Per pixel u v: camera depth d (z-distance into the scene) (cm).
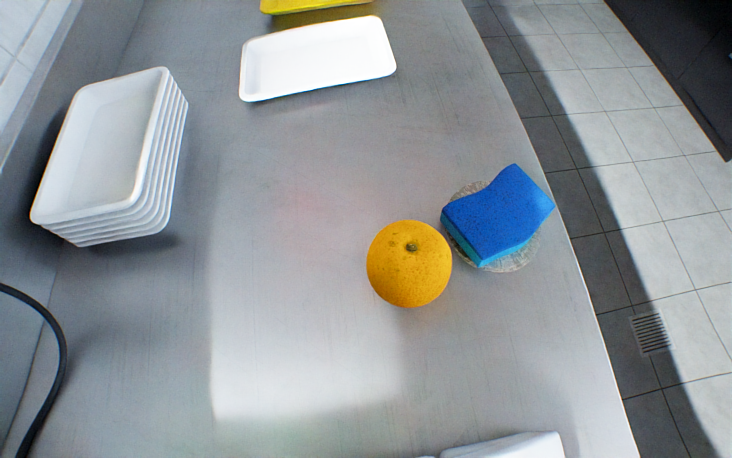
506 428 30.1
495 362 32.8
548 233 38.1
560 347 32.9
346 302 36.0
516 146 43.3
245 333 34.9
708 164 146.9
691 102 158.8
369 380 32.6
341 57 51.0
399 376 32.7
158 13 61.7
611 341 116.6
